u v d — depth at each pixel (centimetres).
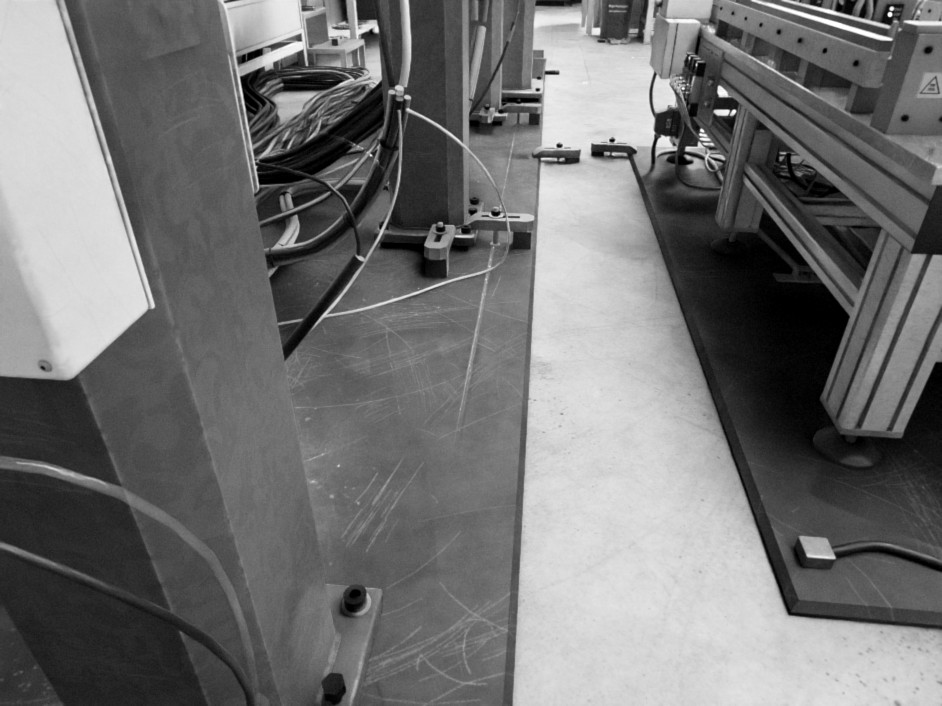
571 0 962.6
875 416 107.3
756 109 162.2
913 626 89.4
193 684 53.6
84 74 27.6
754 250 192.8
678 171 258.5
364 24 539.3
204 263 42.5
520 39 355.9
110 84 32.3
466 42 175.0
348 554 97.2
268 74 389.5
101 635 51.0
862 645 87.0
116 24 32.5
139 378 39.2
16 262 24.9
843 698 80.9
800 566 95.5
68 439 39.7
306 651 68.1
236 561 50.4
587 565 98.0
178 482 44.0
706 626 89.3
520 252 191.1
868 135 104.0
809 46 131.5
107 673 54.0
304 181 221.1
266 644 56.9
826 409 115.4
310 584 68.1
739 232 204.7
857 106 111.5
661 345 151.3
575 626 89.3
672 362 145.2
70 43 26.8
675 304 168.3
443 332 152.1
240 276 47.8
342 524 102.1
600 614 90.9
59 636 51.7
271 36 355.2
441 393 131.7
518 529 102.2
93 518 43.5
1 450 40.8
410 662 82.7
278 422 56.8
